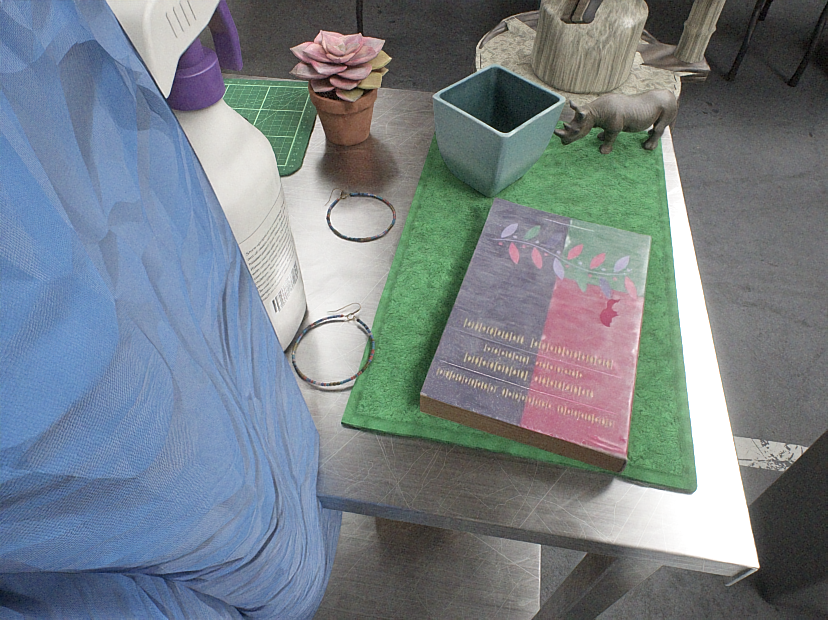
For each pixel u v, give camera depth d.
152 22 0.247
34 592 0.103
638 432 0.402
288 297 0.421
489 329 0.429
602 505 0.373
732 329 1.586
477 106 0.560
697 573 1.188
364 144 0.619
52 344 0.081
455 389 0.396
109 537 0.095
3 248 0.076
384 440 0.402
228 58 0.328
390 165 0.596
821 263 1.745
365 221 0.543
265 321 0.271
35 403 0.077
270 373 0.276
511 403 0.391
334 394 0.425
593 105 0.568
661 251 0.514
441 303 0.475
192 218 0.181
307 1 2.866
